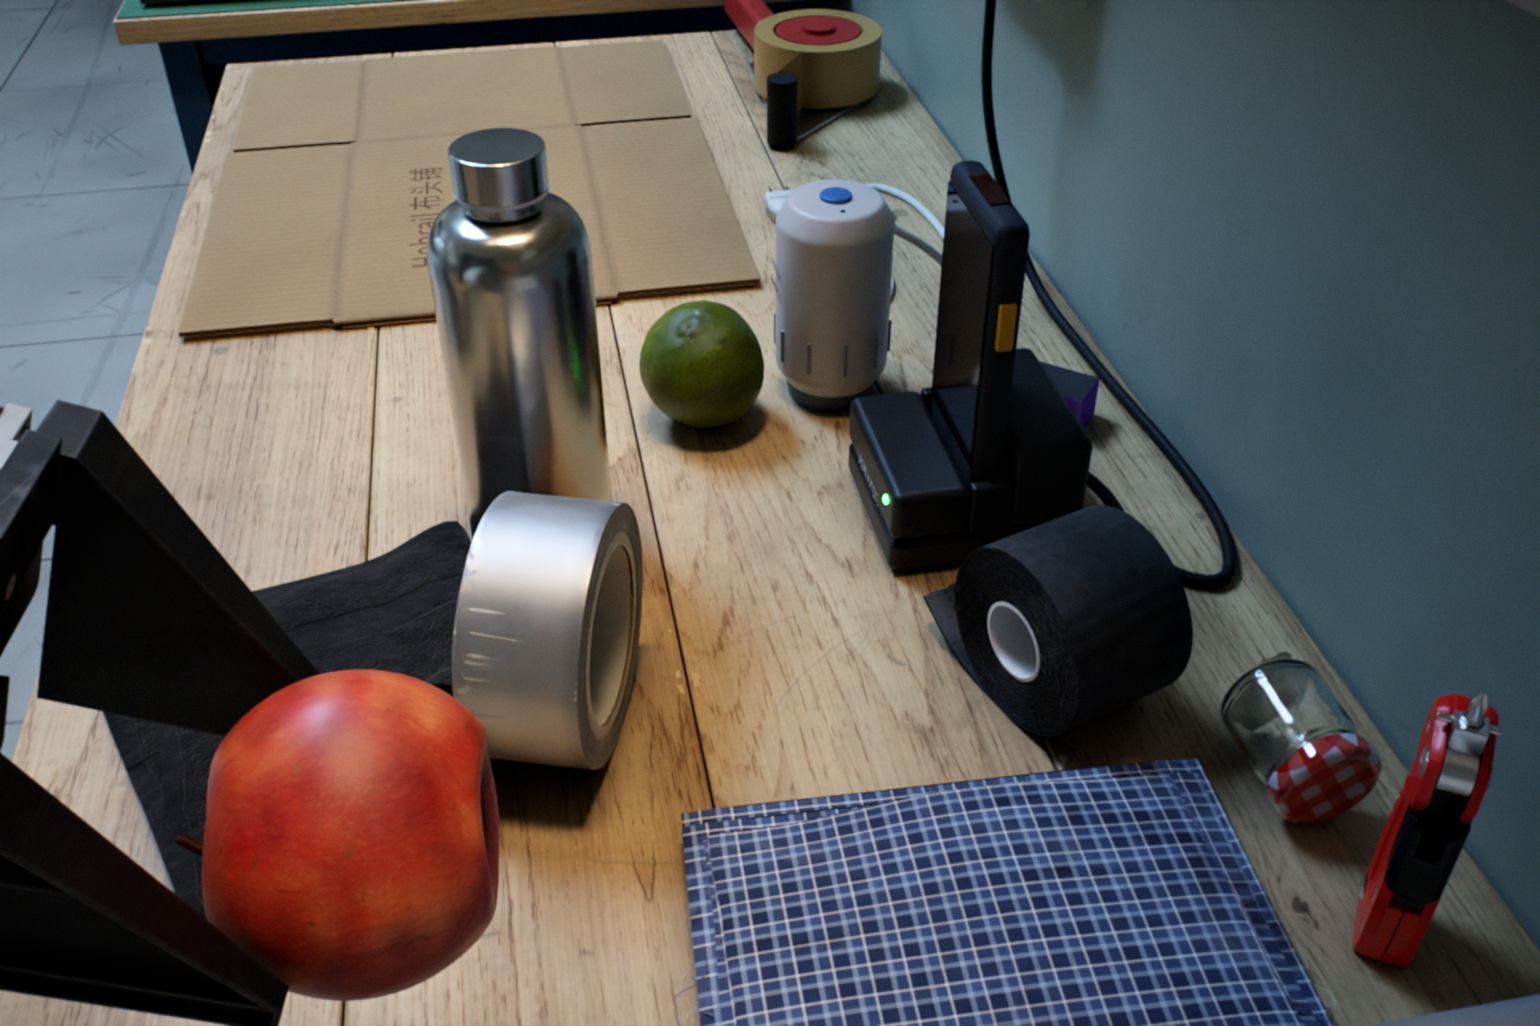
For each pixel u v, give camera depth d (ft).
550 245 2.017
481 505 2.272
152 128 10.182
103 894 0.855
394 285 3.119
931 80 3.917
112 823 1.952
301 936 0.951
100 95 10.682
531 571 1.824
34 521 0.966
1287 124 2.156
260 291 3.100
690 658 2.208
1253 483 2.389
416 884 0.967
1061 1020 1.620
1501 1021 1.151
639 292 3.104
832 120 3.898
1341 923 1.813
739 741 2.068
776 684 2.162
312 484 2.575
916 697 2.138
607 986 1.745
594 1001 1.729
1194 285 2.517
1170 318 2.626
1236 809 1.963
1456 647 1.894
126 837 1.933
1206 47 2.375
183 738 2.010
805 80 3.877
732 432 2.702
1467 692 1.882
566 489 2.242
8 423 0.997
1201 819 1.873
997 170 3.085
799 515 2.495
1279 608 2.294
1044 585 1.916
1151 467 2.605
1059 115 3.040
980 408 2.231
